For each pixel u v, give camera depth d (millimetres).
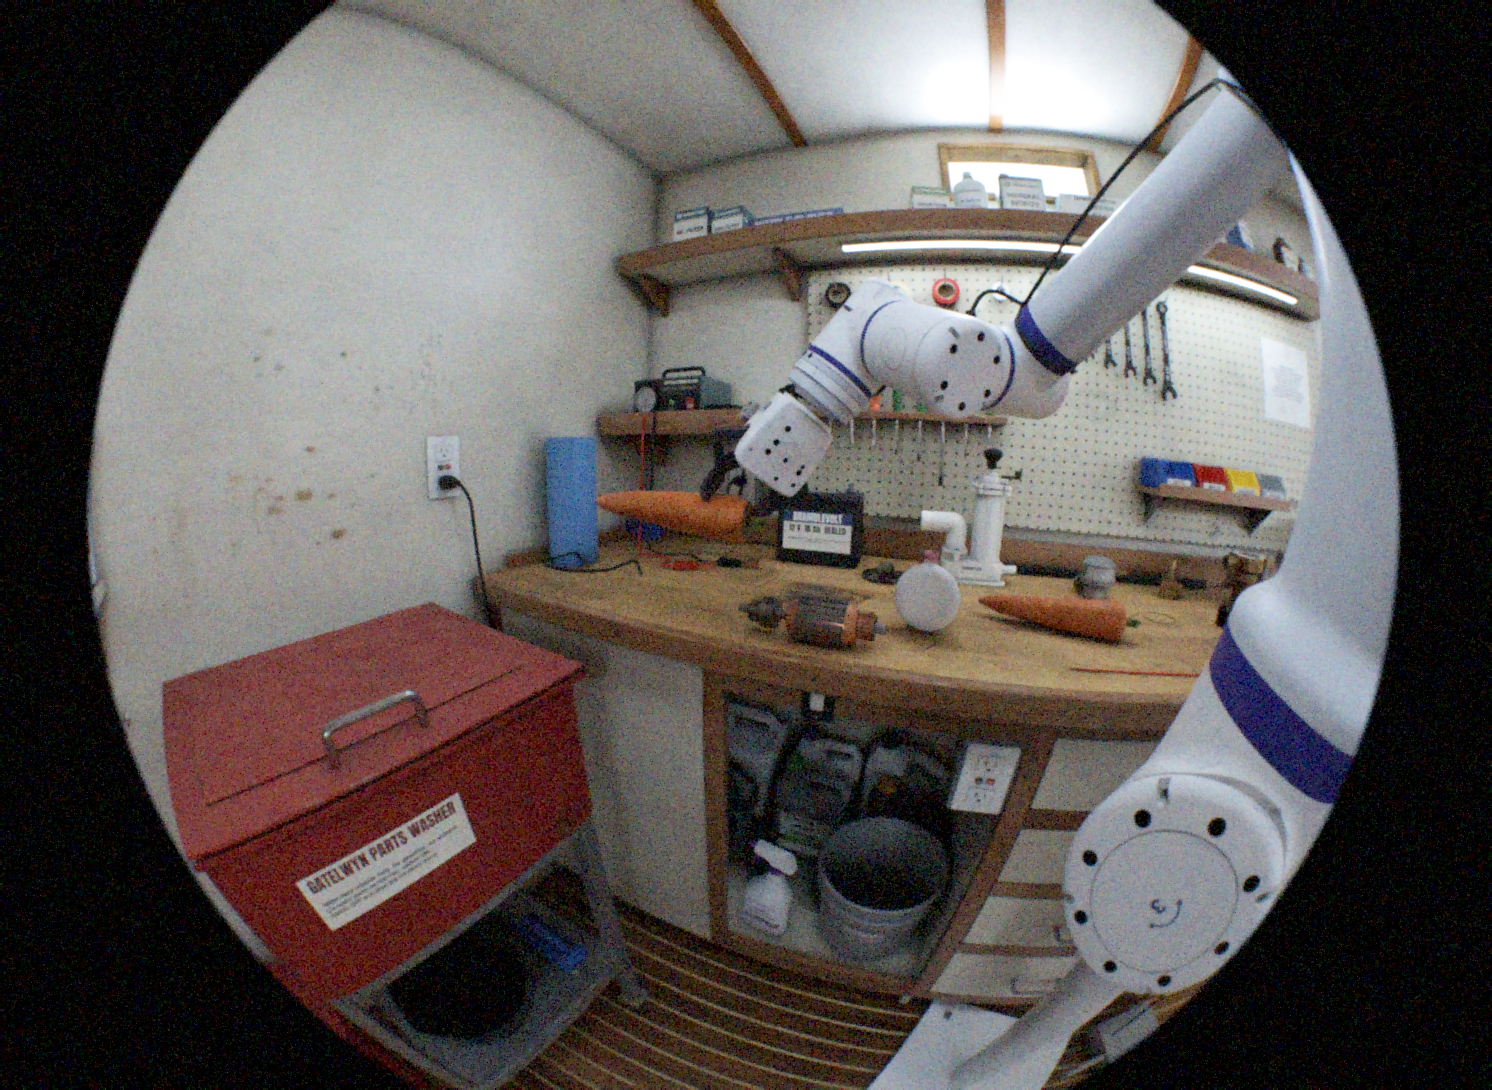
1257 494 561
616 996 626
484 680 438
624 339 1172
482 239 717
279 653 391
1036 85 575
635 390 1093
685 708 666
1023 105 660
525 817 419
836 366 497
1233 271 507
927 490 999
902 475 1019
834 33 570
